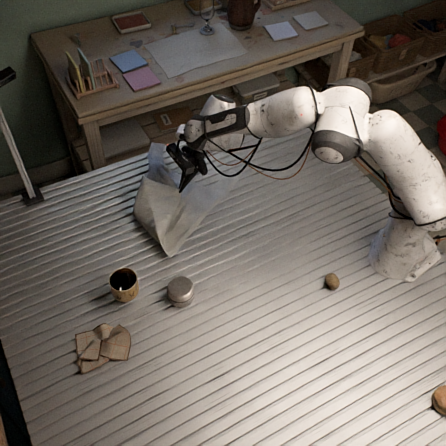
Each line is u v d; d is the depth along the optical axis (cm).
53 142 293.6
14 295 159.8
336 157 125.5
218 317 157.3
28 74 259.8
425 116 351.0
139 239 173.6
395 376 146.0
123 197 185.1
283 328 154.1
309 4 267.0
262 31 251.7
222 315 157.7
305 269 167.2
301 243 173.7
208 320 155.9
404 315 157.8
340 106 125.7
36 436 134.8
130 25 249.9
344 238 175.4
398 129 123.9
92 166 239.9
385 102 359.8
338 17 259.8
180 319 155.3
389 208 185.6
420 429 137.6
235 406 139.8
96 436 134.8
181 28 252.0
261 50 242.2
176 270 166.1
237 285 163.8
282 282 164.0
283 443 134.5
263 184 190.3
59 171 307.8
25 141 285.0
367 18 343.8
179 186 178.7
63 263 167.2
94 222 177.8
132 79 225.2
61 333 152.4
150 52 239.3
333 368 147.0
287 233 176.6
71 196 184.9
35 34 245.4
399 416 139.4
